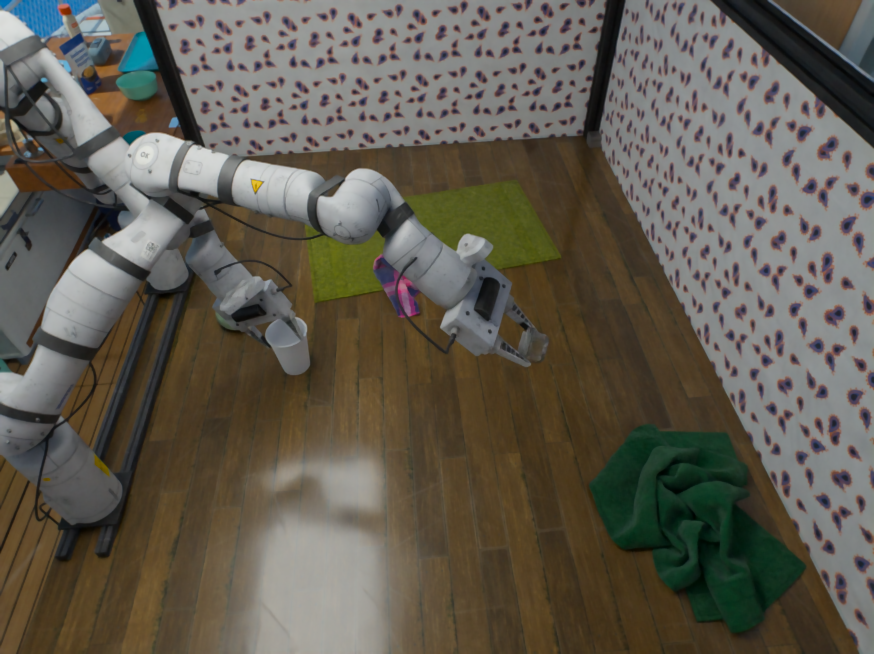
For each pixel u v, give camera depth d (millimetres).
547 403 1211
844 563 909
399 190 1735
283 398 1234
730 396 1205
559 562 992
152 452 1152
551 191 1716
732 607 907
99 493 1002
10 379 844
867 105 750
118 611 953
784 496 1049
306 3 1565
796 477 1011
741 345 1151
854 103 771
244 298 1048
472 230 1595
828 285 899
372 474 1110
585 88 1807
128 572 995
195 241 1045
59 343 811
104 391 2224
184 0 1536
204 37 1607
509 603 949
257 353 1319
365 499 1076
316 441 1161
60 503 972
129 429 1189
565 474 1102
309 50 1655
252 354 1317
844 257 862
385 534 1031
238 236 1604
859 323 842
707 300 1270
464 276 794
